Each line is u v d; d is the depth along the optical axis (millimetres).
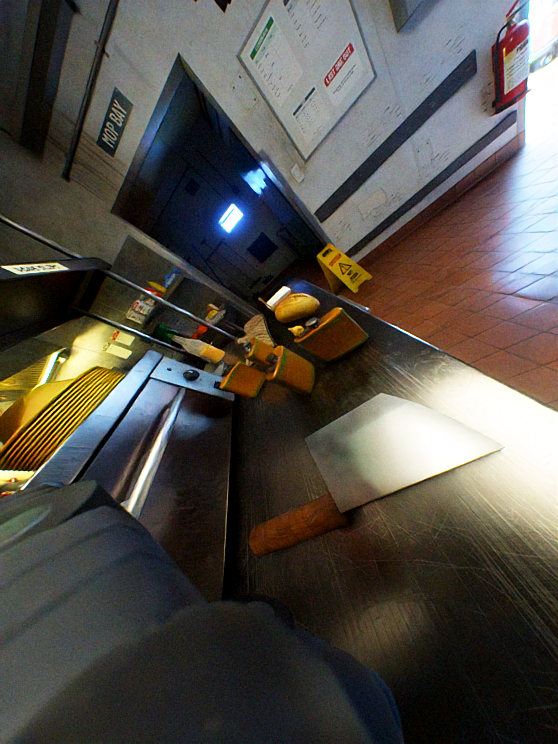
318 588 179
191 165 3004
